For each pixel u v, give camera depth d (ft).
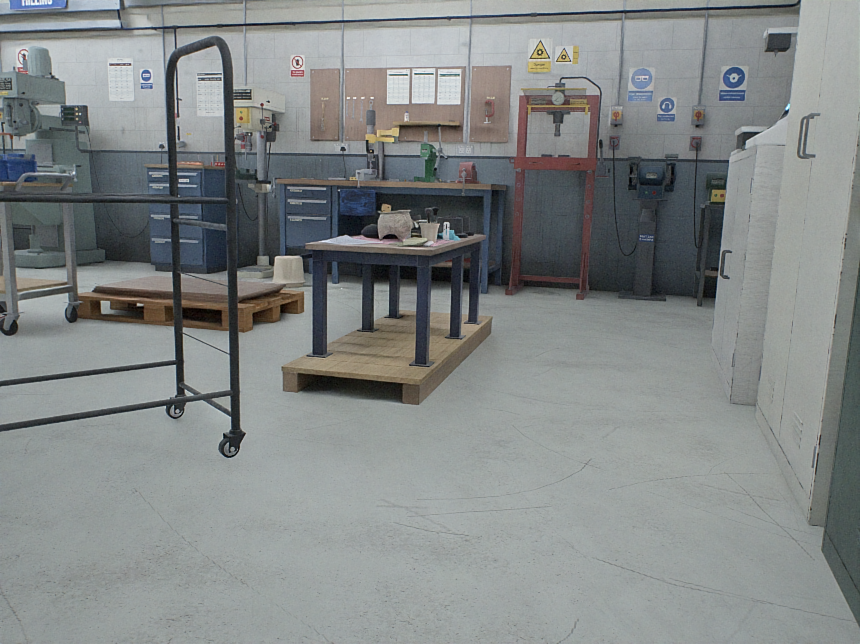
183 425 8.582
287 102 23.225
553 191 21.458
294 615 4.853
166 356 11.950
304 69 22.886
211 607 4.917
